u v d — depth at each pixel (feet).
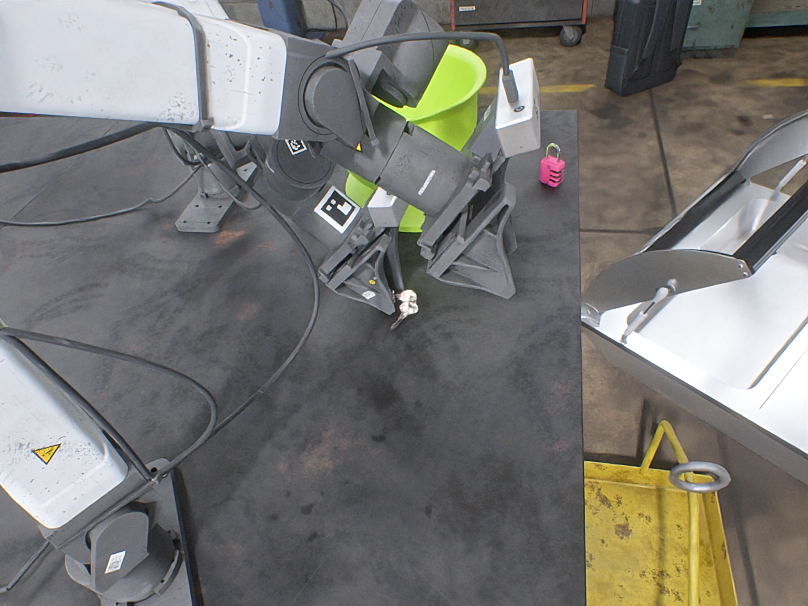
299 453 1.741
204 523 1.616
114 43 0.828
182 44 0.899
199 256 2.503
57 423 1.045
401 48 1.272
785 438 3.760
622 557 4.007
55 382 0.959
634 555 4.007
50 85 0.793
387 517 1.565
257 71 0.990
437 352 1.958
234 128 1.027
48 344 2.218
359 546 1.518
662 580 3.875
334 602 1.426
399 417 1.790
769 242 3.445
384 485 1.633
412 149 1.331
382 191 1.642
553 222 2.381
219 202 2.731
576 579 1.398
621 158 7.500
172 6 0.918
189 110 0.955
